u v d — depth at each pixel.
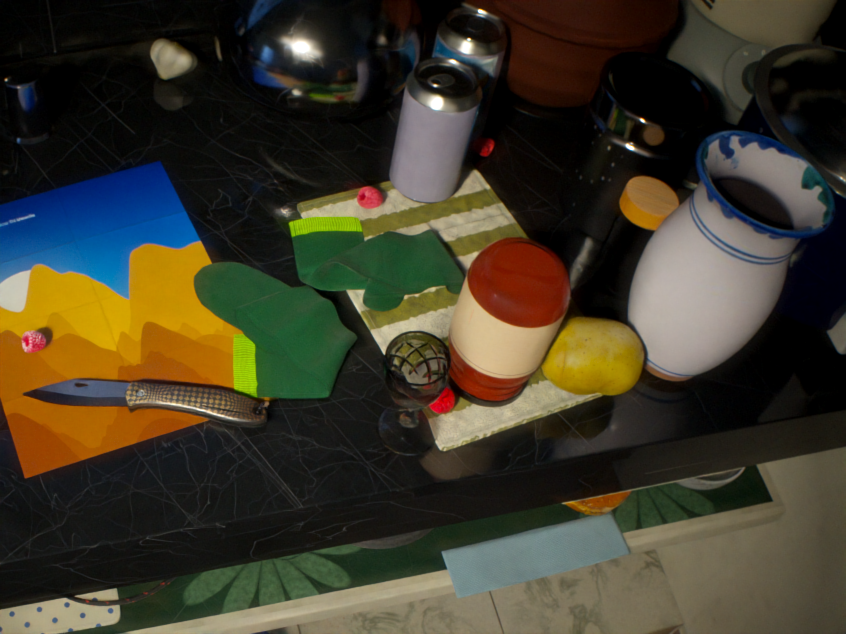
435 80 0.741
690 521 1.075
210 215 0.841
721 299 0.637
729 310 0.641
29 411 0.752
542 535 1.068
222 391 0.742
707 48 0.859
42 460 0.732
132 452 0.734
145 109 0.910
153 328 0.785
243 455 0.731
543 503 0.799
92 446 0.736
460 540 1.070
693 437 0.734
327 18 0.757
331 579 1.053
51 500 0.718
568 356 0.702
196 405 0.737
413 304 0.787
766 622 1.157
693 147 0.713
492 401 0.732
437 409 0.724
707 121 0.696
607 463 0.751
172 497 0.716
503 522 1.079
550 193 0.852
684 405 0.745
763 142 0.607
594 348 0.697
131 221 0.839
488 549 1.062
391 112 0.903
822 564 1.024
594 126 0.746
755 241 0.590
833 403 0.746
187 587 1.053
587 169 0.779
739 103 0.859
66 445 0.737
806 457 1.022
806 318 0.733
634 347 0.698
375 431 0.738
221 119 0.900
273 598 1.045
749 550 1.173
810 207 0.591
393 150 0.821
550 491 0.779
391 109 0.905
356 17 0.759
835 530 0.991
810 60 0.663
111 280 0.809
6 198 0.859
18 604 0.772
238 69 0.815
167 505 0.713
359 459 0.727
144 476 0.725
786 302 0.731
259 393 0.751
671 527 1.072
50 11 0.908
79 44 0.952
